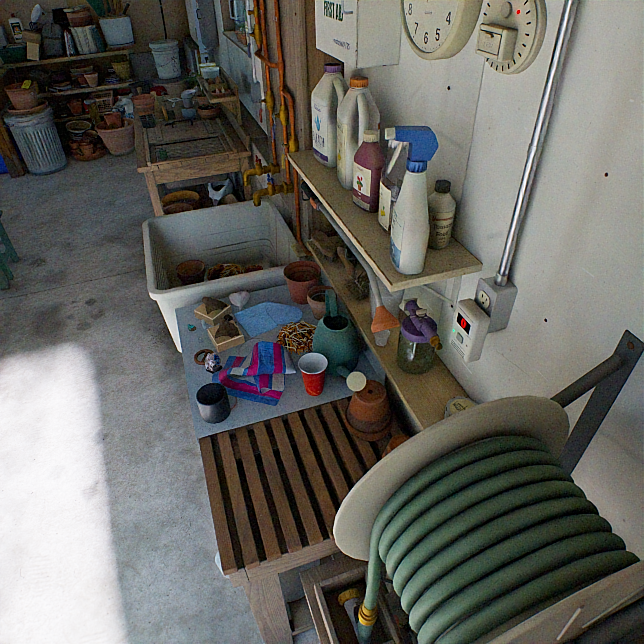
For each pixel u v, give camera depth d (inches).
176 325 68.24
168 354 102.83
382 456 44.16
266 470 44.80
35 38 182.18
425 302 48.19
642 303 23.93
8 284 124.12
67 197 167.05
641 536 27.19
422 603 20.77
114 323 111.43
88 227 148.90
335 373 53.27
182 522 73.22
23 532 71.94
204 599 64.39
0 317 114.21
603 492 29.58
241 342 58.44
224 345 57.27
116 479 79.24
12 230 149.10
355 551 27.52
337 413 51.81
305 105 54.83
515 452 22.69
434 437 22.16
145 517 73.91
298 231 68.30
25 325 111.58
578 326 28.68
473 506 21.51
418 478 22.88
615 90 22.50
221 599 64.38
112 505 75.53
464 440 23.37
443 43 32.39
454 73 34.64
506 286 33.64
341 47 42.55
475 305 35.10
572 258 27.91
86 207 160.17
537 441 24.34
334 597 40.90
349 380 43.19
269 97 66.46
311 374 48.79
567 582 17.89
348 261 57.06
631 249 23.84
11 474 80.05
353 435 47.72
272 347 54.76
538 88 27.23
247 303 64.90
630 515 27.72
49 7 190.57
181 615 62.80
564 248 28.34
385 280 35.75
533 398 23.29
